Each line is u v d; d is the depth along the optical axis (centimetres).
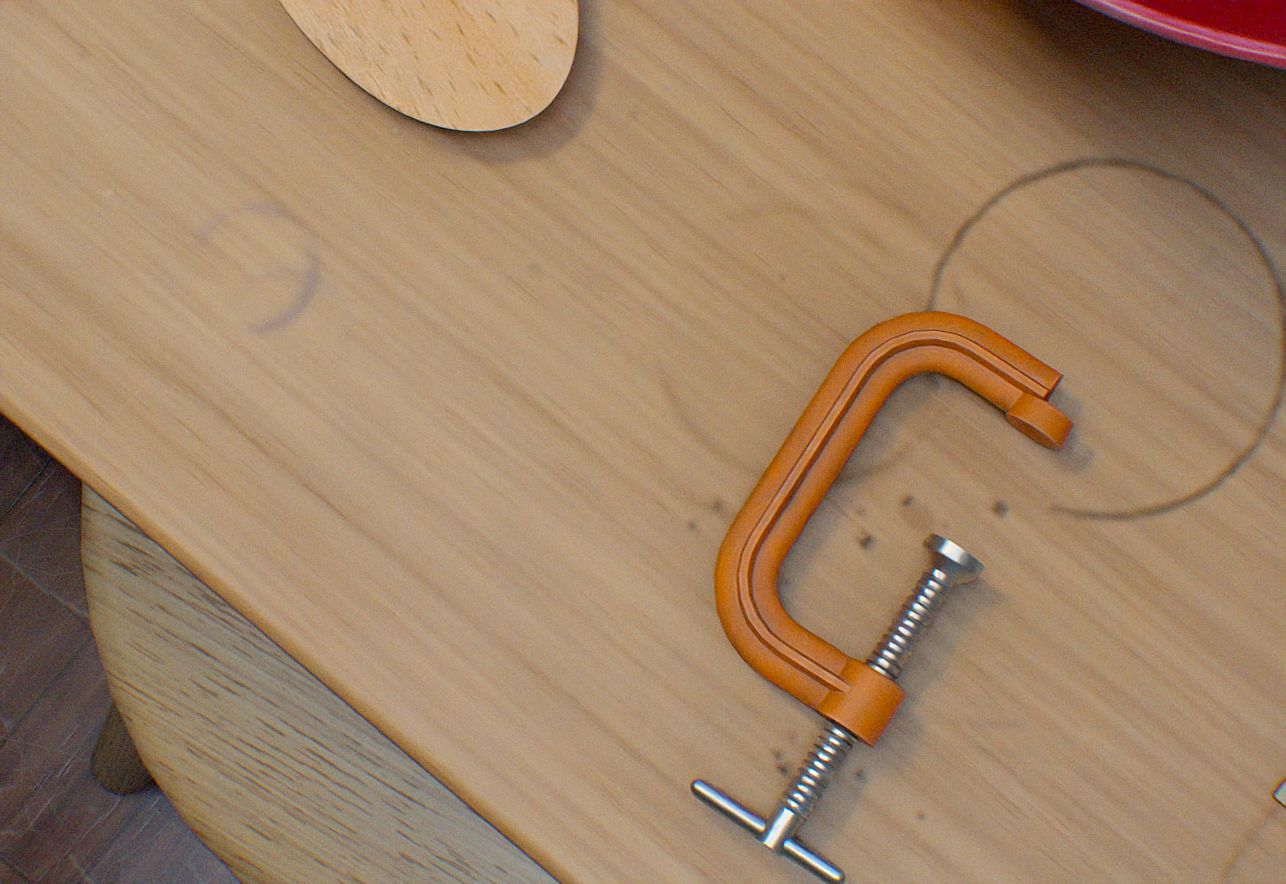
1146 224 73.8
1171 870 71.4
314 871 102.6
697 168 74.7
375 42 74.6
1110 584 72.5
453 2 74.9
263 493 74.1
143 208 75.4
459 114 73.9
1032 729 72.1
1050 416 71.5
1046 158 74.2
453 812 102.7
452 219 74.9
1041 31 74.7
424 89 74.2
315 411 74.4
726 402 73.8
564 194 74.8
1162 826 71.6
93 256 75.3
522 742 72.8
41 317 75.1
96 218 75.4
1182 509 72.7
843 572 73.0
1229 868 71.3
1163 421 73.0
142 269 75.2
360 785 103.0
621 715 72.8
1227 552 72.5
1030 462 73.1
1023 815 71.8
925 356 72.4
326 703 103.6
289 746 103.4
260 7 76.0
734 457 73.5
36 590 150.3
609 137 74.9
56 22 76.3
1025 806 71.8
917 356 72.5
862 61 74.8
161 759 103.5
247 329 74.8
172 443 74.5
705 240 74.4
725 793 71.2
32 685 149.6
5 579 150.5
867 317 73.9
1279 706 71.8
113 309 75.1
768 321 74.0
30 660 149.8
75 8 76.3
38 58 76.2
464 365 74.3
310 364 74.5
